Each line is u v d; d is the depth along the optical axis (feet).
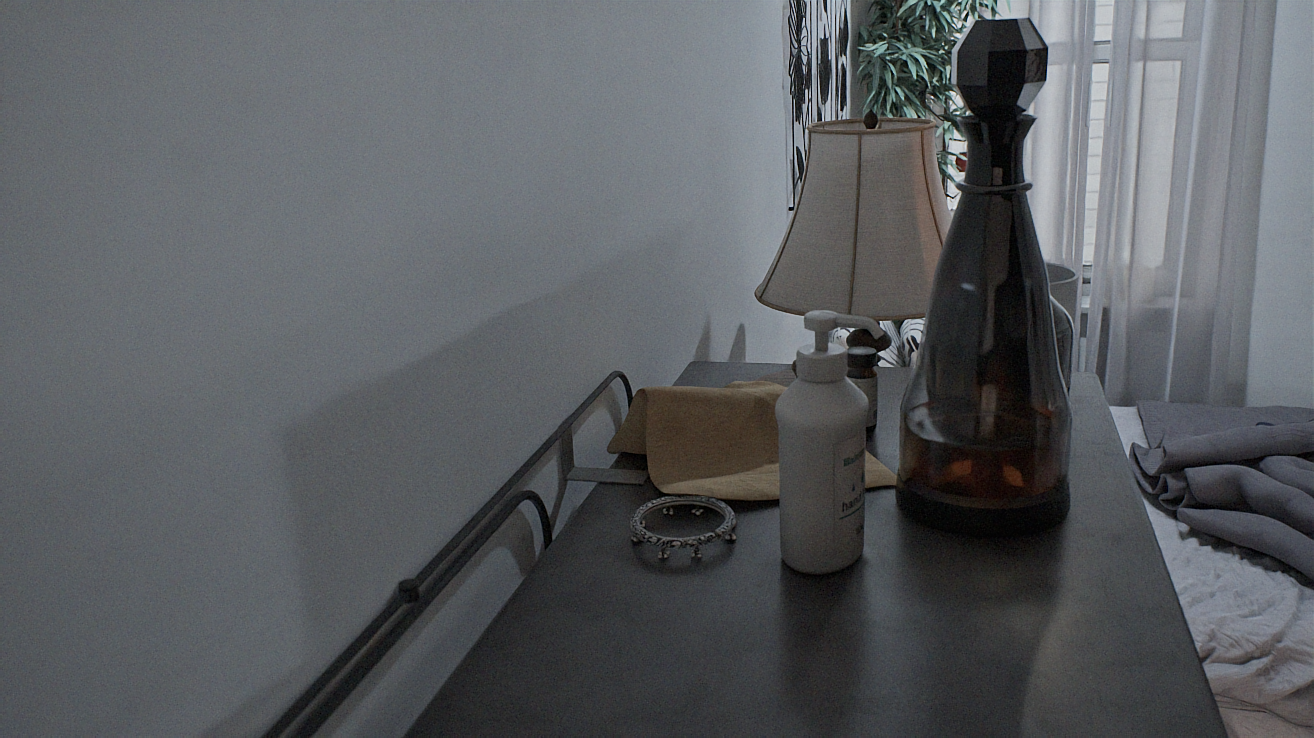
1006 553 2.325
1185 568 7.391
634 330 3.410
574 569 2.350
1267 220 10.684
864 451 2.281
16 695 1.175
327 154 1.722
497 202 2.364
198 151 1.430
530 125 2.532
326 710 1.717
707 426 2.844
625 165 3.264
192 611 1.446
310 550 1.710
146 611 1.363
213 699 1.493
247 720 1.568
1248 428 8.015
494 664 2.013
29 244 1.174
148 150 1.341
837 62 8.402
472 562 2.296
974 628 2.051
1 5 1.130
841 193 4.653
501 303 2.402
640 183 3.424
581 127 2.874
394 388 1.952
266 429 1.590
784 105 6.176
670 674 1.955
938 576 2.245
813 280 4.695
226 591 1.513
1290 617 6.729
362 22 1.810
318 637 1.739
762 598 2.195
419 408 2.046
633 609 2.178
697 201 4.182
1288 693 6.466
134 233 1.323
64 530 1.232
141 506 1.349
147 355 1.351
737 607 2.166
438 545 2.140
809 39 7.099
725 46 4.589
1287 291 10.830
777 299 4.822
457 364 2.198
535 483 2.633
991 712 1.806
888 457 2.854
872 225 4.608
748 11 5.056
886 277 4.585
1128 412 10.162
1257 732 6.628
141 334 1.340
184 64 1.399
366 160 1.836
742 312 5.142
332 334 1.752
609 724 1.824
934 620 2.085
